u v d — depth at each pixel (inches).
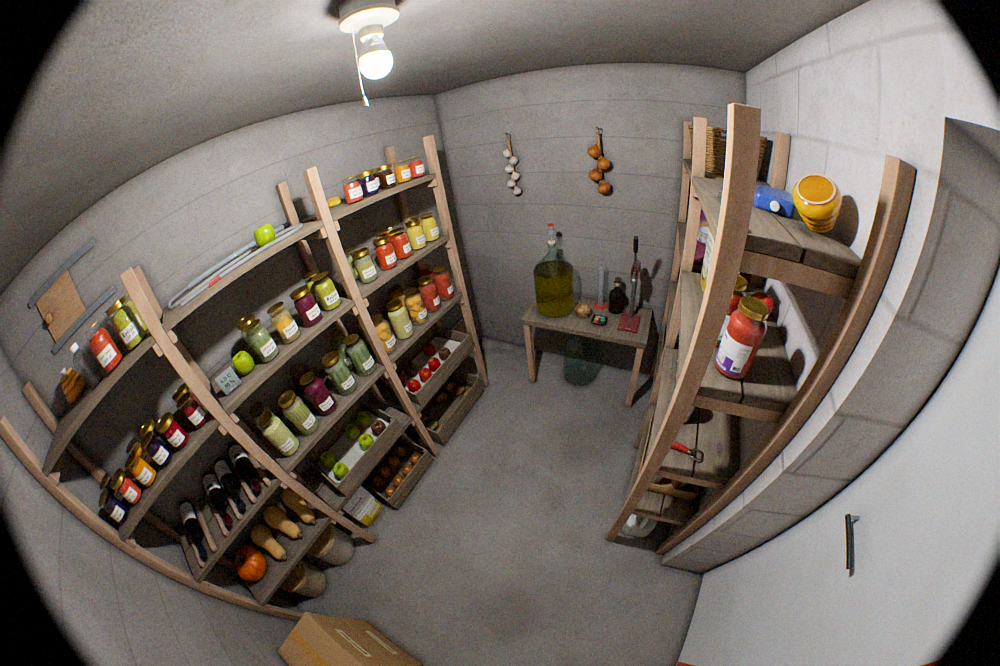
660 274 61.12
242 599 21.89
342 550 44.72
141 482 13.63
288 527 35.27
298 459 34.56
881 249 7.42
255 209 32.62
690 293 31.21
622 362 80.78
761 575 20.03
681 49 25.84
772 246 12.73
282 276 39.68
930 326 5.38
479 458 65.95
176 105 9.72
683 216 50.00
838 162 11.54
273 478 31.35
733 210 11.91
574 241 66.69
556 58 37.10
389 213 57.17
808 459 14.77
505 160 61.80
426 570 45.47
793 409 16.14
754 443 24.30
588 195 58.57
